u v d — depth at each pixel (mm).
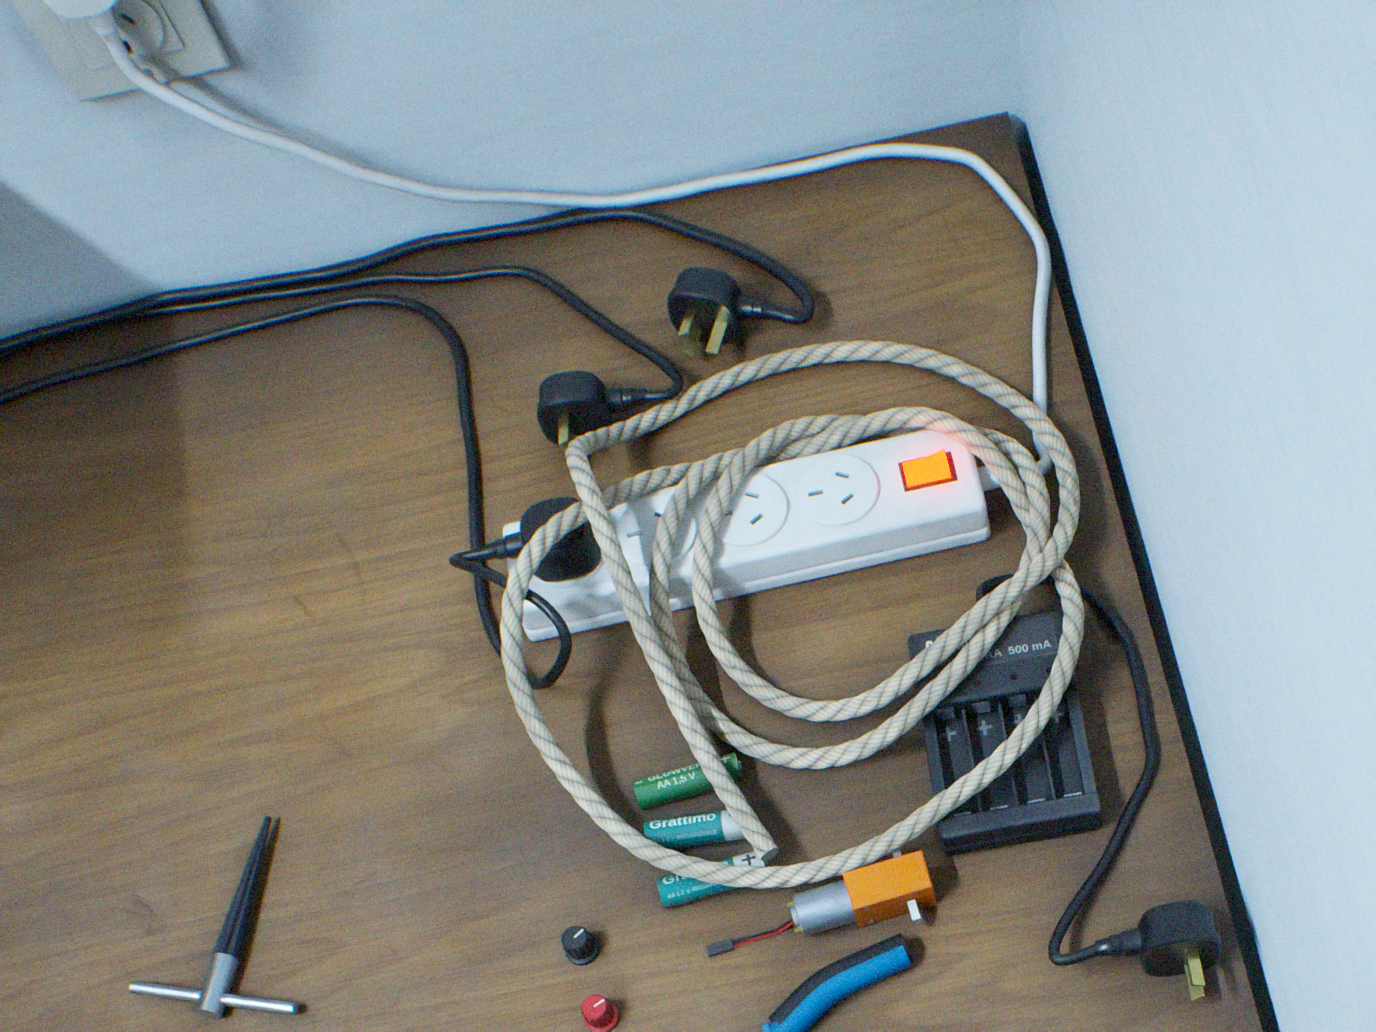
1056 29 917
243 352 1084
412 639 1017
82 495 1061
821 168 1091
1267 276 604
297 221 1070
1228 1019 918
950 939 941
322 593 1030
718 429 1044
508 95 1023
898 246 1074
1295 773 744
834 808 968
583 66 1017
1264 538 702
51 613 1039
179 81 975
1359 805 645
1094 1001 926
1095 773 963
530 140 1053
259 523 1047
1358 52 459
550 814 978
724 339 1056
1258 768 825
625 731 990
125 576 1043
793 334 1060
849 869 938
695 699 979
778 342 1059
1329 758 676
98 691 1021
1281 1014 914
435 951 959
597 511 950
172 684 1019
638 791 963
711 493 980
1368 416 524
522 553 939
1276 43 530
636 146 1071
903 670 952
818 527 984
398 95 1009
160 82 963
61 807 1001
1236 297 656
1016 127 1113
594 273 1083
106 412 1078
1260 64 553
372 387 1070
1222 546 791
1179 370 797
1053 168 1039
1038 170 1104
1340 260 516
